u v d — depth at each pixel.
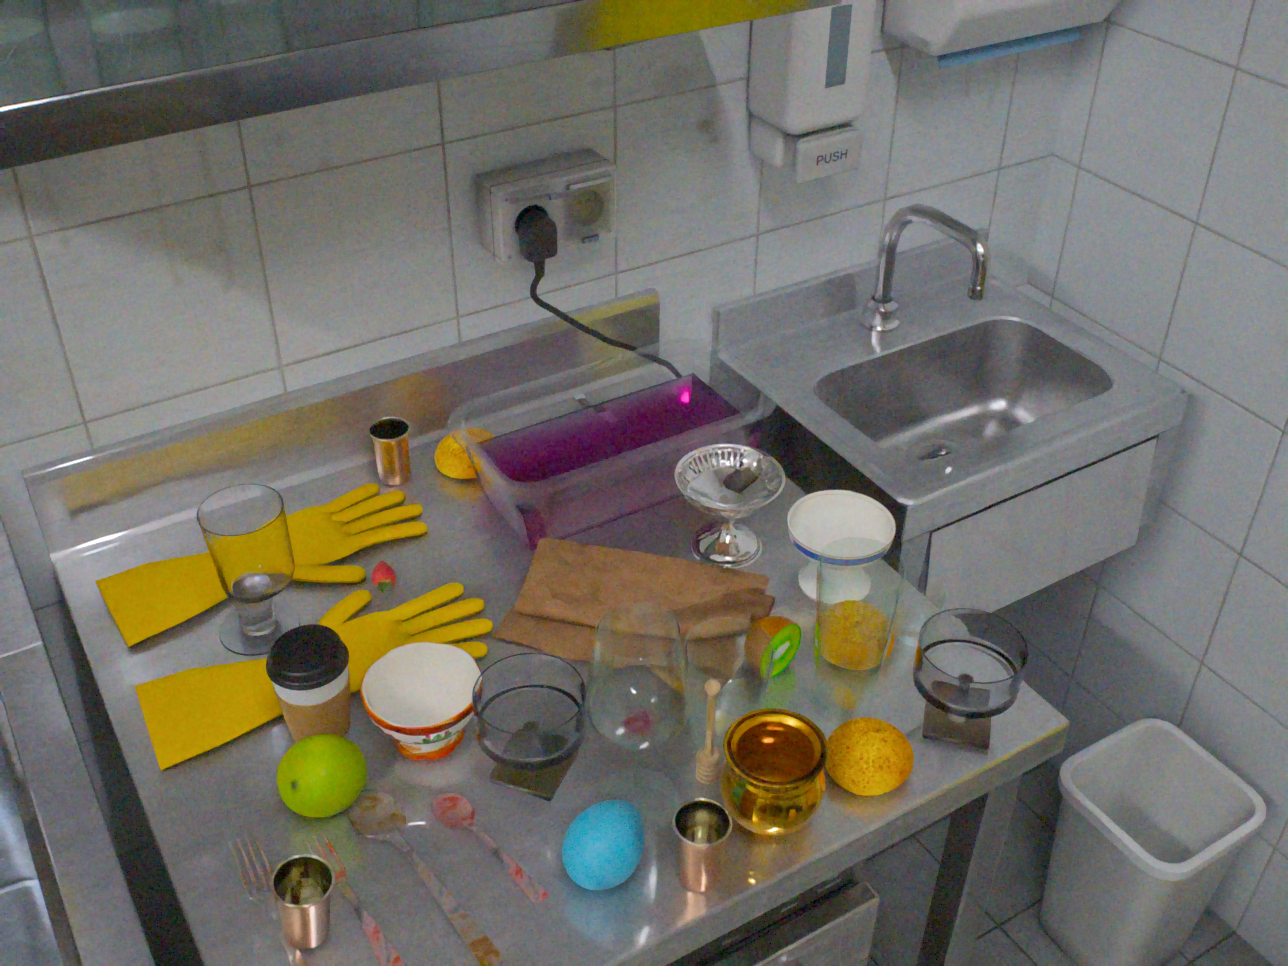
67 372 1.242
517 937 0.968
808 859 1.026
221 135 1.202
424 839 1.040
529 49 0.984
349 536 1.327
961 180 1.749
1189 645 1.876
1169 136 1.640
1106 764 1.861
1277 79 1.486
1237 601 1.775
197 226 1.235
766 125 1.478
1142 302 1.761
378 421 1.401
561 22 0.986
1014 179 1.804
